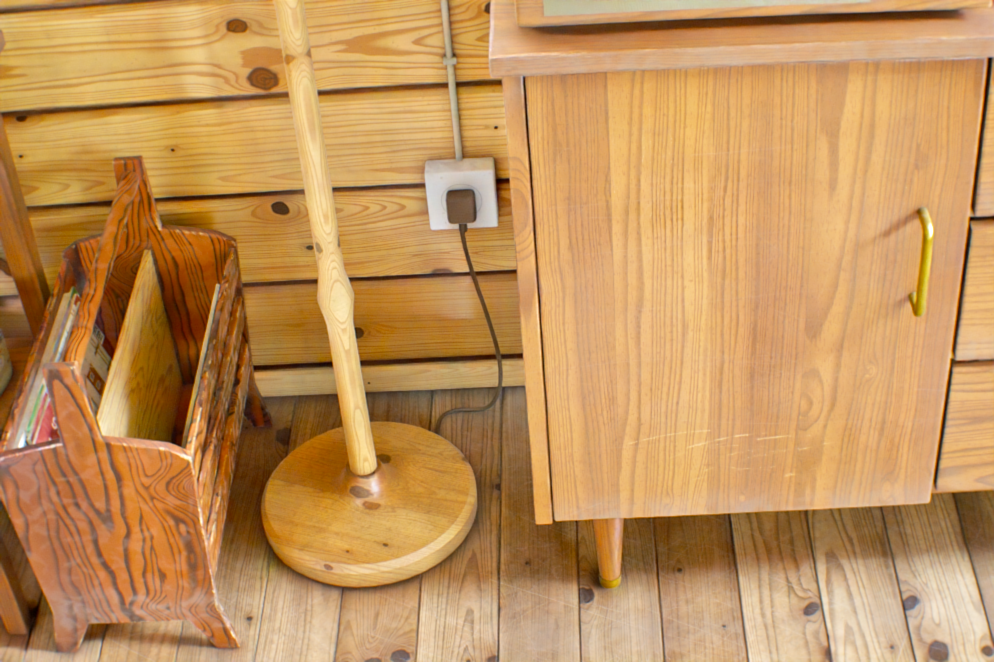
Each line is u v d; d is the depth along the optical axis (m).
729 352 1.597
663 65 1.384
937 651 1.768
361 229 2.037
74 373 1.591
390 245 2.052
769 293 1.550
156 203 2.025
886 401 1.634
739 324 1.574
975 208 1.485
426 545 1.913
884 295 1.549
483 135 1.948
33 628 1.893
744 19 1.407
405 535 1.926
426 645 1.835
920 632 1.792
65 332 1.886
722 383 1.622
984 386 1.619
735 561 1.903
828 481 1.705
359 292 2.100
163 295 2.016
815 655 1.779
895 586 1.849
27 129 1.949
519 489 2.026
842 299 1.553
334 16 1.850
